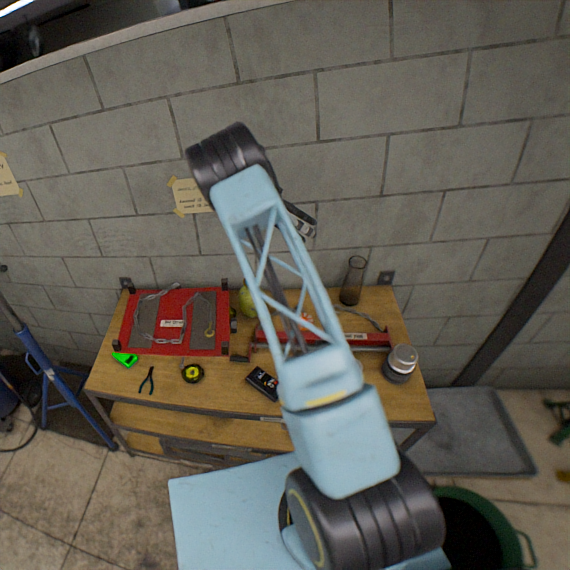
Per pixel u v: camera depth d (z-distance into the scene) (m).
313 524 0.215
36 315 2.107
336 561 0.177
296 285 1.139
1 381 1.933
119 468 1.549
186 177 1.108
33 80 1.143
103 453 1.662
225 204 0.424
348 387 0.252
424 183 0.708
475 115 0.543
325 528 0.198
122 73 0.996
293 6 0.667
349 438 0.232
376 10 0.566
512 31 0.408
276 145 0.899
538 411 0.699
